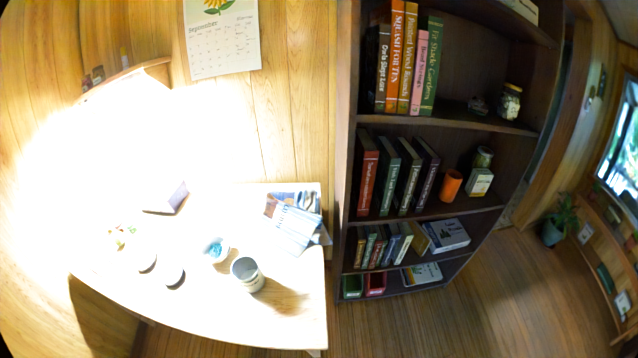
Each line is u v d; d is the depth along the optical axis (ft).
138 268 1.427
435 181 2.598
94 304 1.391
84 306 1.153
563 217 3.216
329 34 1.812
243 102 2.195
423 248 2.735
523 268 3.397
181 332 2.621
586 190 3.031
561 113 2.640
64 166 1.306
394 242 2.384
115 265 1.385
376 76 1.301
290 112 2.309
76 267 1.125
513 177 1.981
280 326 1.272
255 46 1.815
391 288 3.469
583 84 1.670
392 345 2.722
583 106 1.903
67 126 1.304
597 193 2.311
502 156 2.185
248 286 1.427
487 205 2.139
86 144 1.777
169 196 2.112
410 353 2.532
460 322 2.820
